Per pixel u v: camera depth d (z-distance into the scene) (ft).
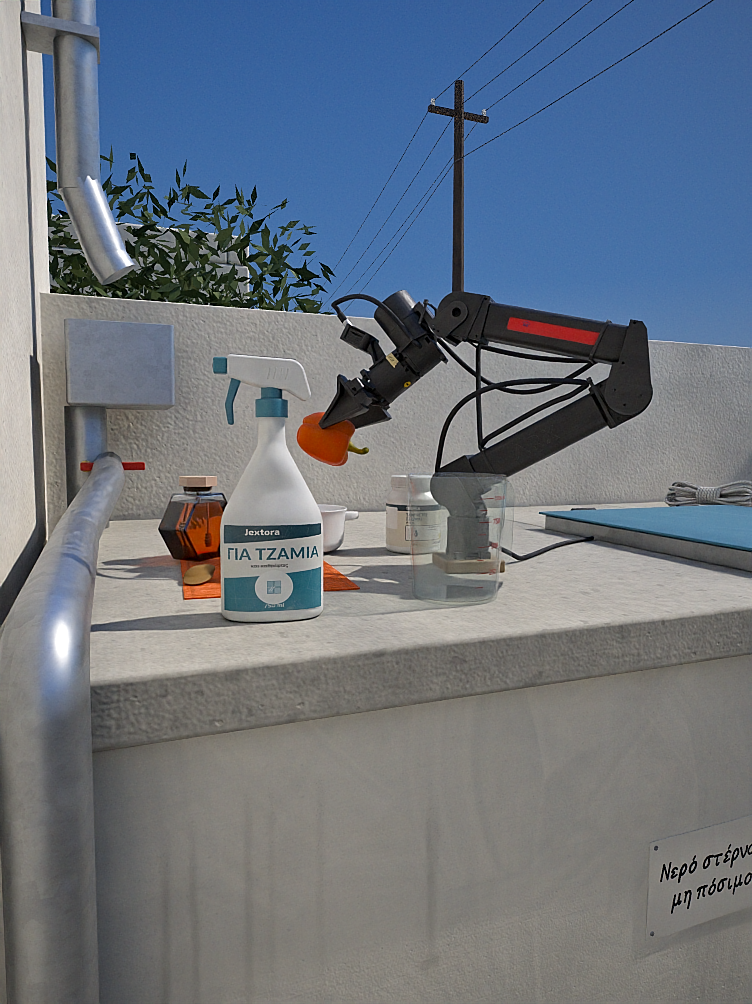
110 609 2.397
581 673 2.259
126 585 2.791
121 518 5.085
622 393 2.807
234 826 1.929
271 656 1.890
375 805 2.089
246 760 1.927
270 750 1.950
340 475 5.693
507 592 2.712
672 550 3.612
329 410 3.210
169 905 1.879
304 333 5.483
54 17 4.210
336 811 2.043
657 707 2.482
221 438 5.308
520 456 3.022
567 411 2.938
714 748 2.607
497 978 2.315
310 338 5.504
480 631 2.153
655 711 2.480
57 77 4.235
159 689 1.758
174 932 1.891
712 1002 2.718
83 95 4.255
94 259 4.380
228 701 1.827
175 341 5.124
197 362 5.195
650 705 2.469
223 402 5.291
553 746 2.322
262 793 1.952
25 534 3.701
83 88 4.252
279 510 2.214
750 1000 2.801
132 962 1.854
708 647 2.462
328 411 3.214
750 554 3.170
